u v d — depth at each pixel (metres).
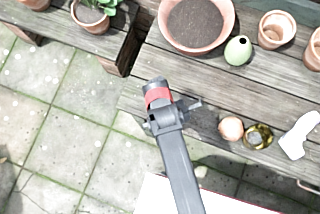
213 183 1.761
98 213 1.763
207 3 1.018
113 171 1.803
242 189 1.746
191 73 1.038
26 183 1.817
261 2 1.029
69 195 1.791
